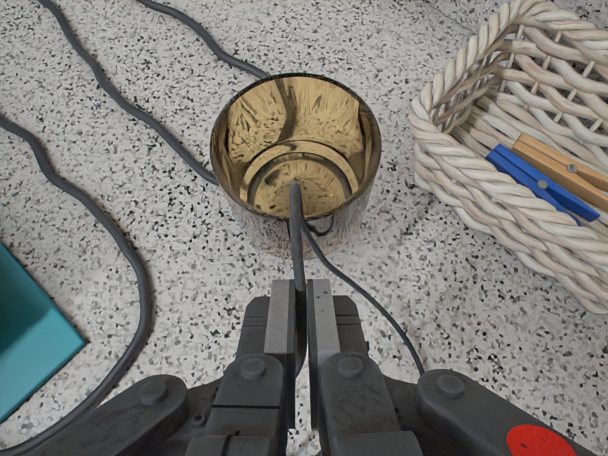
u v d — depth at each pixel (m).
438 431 0.076
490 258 0.263
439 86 0.222
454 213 0.274
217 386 0.086
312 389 0.096
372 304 0.232
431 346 0.245
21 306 0.252
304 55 0.322
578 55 0.248
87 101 0.310
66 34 0.326
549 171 0.264
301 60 0.320
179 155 0.288
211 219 0.275
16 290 0.256
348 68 0.317
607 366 0.239
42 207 0.280
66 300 0.258
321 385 0.085
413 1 0.340
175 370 0.243
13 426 0.234
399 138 0.295
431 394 0.079
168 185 0.285
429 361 0.242
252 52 0.324
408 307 0.253
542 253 0.231
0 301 0.253
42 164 0.285
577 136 0.278
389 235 0.269
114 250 0.269
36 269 0.265
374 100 0.306
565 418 0.230
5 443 0.231
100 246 0.270
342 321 0.110
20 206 0.281
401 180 0.283
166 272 0.263
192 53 0.325
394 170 0.286
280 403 0.079
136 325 0.252
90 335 0.250
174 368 0.243
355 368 0.083
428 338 0.246
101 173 0.289
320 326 0.101
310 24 0.333
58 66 0.322
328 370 0.085
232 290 0.258
